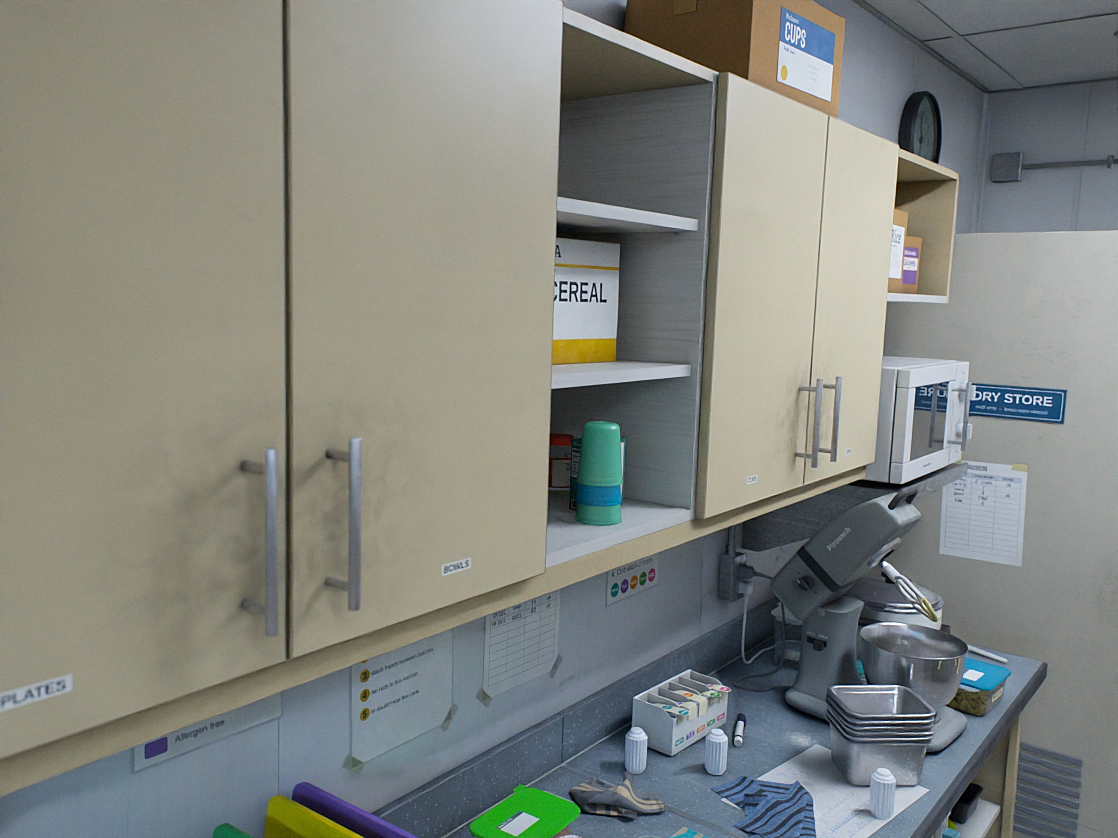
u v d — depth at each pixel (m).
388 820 1.501
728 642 2.402
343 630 0.969
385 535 1.001
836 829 1.674
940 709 2.099
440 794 1.592
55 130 0.702
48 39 0.693
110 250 0.742
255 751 1.316
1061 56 3.224
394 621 1.024
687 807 1.728
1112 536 2.519
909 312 2.786
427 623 1.092
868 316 2.061
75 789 1.122
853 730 1.793
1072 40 3.032
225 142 0.810
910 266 2.496
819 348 1.868
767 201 1.624
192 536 0.823
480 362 1.091
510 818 1.536
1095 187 3.569
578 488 1.449
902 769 1.817
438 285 1.025
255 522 0.872
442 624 1.113
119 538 0.772
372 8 0.919
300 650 0.928
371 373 0.963
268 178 0.846
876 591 2.420
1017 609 2.674
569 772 1.838
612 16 1.792
